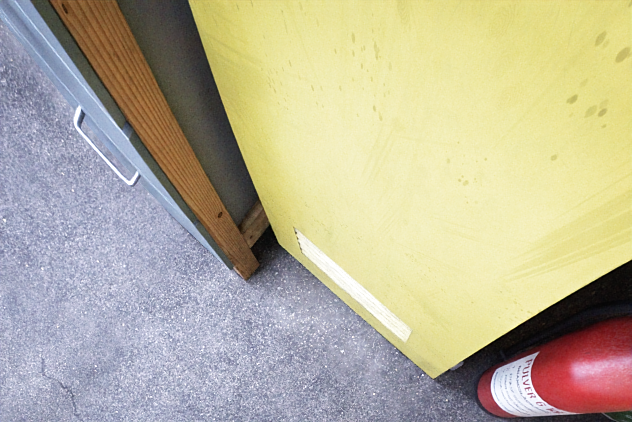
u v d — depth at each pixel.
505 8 0.268
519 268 0.368
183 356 1.165
